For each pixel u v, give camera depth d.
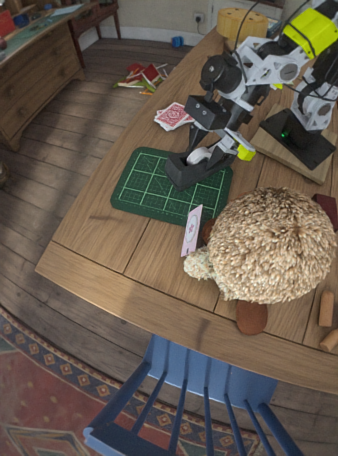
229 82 0.343
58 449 0.828
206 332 0.401
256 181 0.520
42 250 1.265
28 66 1.310
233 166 0.537
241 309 0.395
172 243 0.467
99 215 0.495
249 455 0.820
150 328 0.406
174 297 0.435
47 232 1.308
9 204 1.397
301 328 0.394
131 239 0.473
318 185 0.515
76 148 1.555
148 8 1.854
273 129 0.551
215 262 0.303
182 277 0.441
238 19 0.656
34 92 1.487
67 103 1.777
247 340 0.392
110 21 2.101
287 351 0.380
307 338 0.386
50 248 0.468
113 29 2.185
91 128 1.629
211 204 0.495
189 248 0.429
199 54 0.751
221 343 0.392
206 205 0.494
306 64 0.747
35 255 1.254
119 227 0.483
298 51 0.294
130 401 0.954
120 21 2.078
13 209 1.380
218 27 0.727
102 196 0.514
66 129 1.642
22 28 1.086
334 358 0.366
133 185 0.518
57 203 1.383
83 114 1.700
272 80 0.336
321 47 0.282
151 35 2.144
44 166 1.507
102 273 0.446
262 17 0.673
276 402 0.931
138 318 0.413
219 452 0.838
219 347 0.389
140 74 1.776
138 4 1.830
